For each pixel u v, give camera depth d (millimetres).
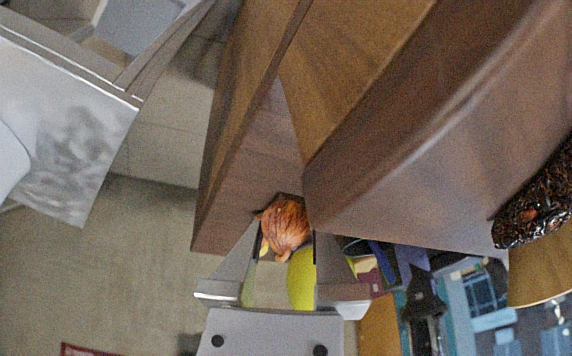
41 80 142
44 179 273
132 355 1056
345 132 67
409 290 219
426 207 64
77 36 525
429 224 76
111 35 576
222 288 111
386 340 1305
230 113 300
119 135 215
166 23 572
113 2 474
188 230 1626
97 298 1151
